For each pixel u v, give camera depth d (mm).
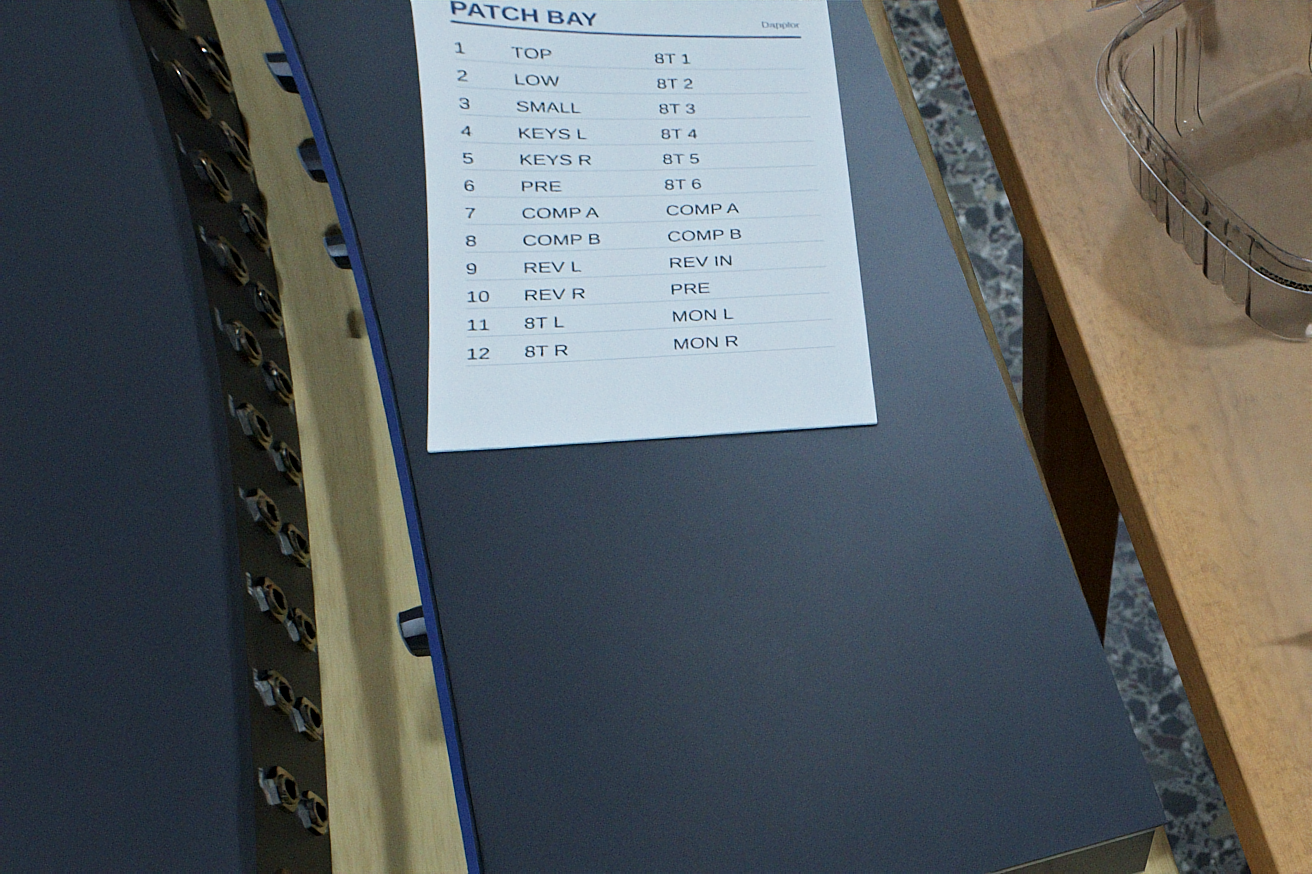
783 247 476
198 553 411
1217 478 455
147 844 376
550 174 480
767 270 472
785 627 418
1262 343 480
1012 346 1467
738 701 407
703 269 469
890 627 421
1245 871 1247
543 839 385
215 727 390
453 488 428
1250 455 460
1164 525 446
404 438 435
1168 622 454
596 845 385
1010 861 394
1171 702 1311
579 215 474
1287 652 431
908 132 504
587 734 399
